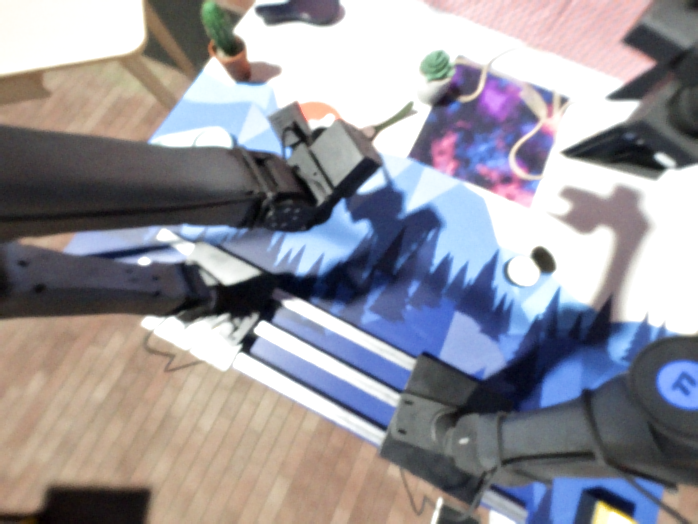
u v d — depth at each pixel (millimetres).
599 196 576
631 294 530
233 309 476
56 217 117
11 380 1200
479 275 534
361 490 1127
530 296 526
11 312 191
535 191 573
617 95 311
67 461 1134
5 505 1096
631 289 532
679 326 518
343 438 1169
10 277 173
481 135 602
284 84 627
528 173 583
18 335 1242
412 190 572
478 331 510
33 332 1246
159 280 311
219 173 201
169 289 315
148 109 1520
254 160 236
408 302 520
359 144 262
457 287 528
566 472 230
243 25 664
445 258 540
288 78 631
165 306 320
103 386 1200
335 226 552
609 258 546
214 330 468
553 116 616
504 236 553
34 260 200
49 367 1214
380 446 441
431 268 535
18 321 1256
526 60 653
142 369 1218
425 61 548
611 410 187
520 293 527
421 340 505
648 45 208
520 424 265
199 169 194
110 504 1103
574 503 450
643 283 535
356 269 533
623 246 552
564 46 629
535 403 484
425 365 470
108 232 542
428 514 1112
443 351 501
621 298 528
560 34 613
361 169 275
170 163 182
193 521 1094
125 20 719
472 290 527
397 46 657
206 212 205
